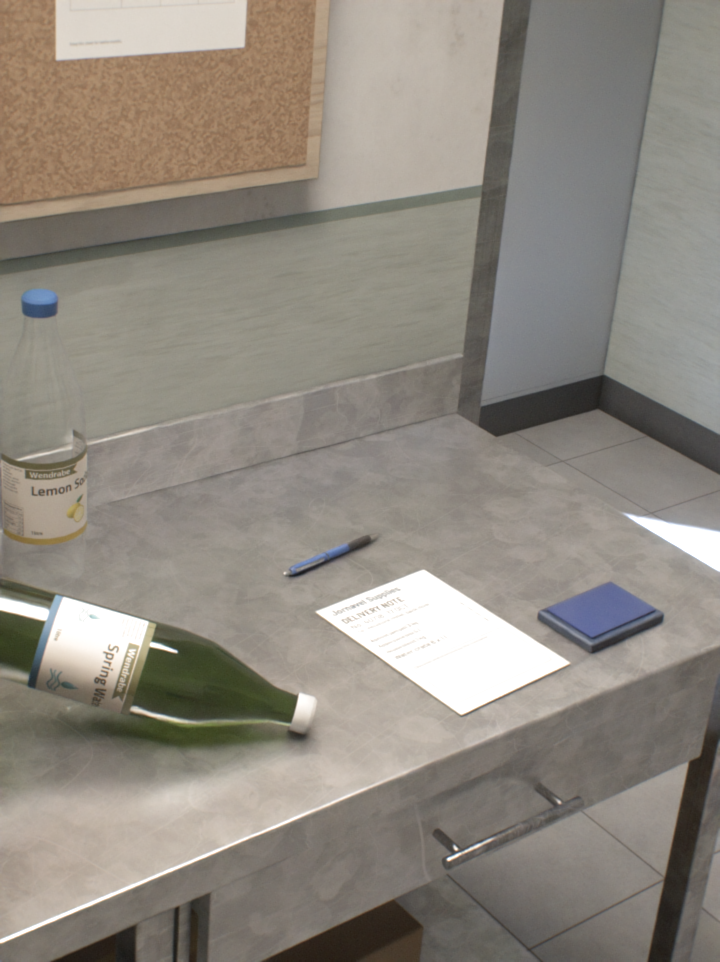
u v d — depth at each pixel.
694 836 1.805
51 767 1.361
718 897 2.589
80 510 1.589
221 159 1.666
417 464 1.917
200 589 1.630
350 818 1.366
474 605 1.637
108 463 1.750
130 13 1.534
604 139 3.828
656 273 3.969
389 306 1.927
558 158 3.761
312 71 1.691
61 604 1.380
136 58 1.558
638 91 3.830
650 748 1.653
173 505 1.781
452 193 1.912
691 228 3.847
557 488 1.889
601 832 2.708
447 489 1.866
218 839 1.296
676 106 3.801
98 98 1.551
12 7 1.461
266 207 1.756
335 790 1.362
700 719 1.690
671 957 1.883
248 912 1.368
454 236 1.944
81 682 1.369
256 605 1.611
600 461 3.964
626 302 4.073
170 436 1.787
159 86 1.586
